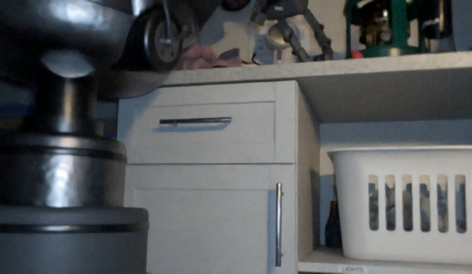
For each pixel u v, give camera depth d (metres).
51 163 0.645
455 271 0.880
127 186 1.069
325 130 1.507
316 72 0.972
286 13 0.951
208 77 1.039
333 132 1.499
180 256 1.017
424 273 0.894
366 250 1.000
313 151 1.309
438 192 1.387
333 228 1.341
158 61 0.666
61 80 0.718
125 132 1.091
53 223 0.597
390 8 1.046
